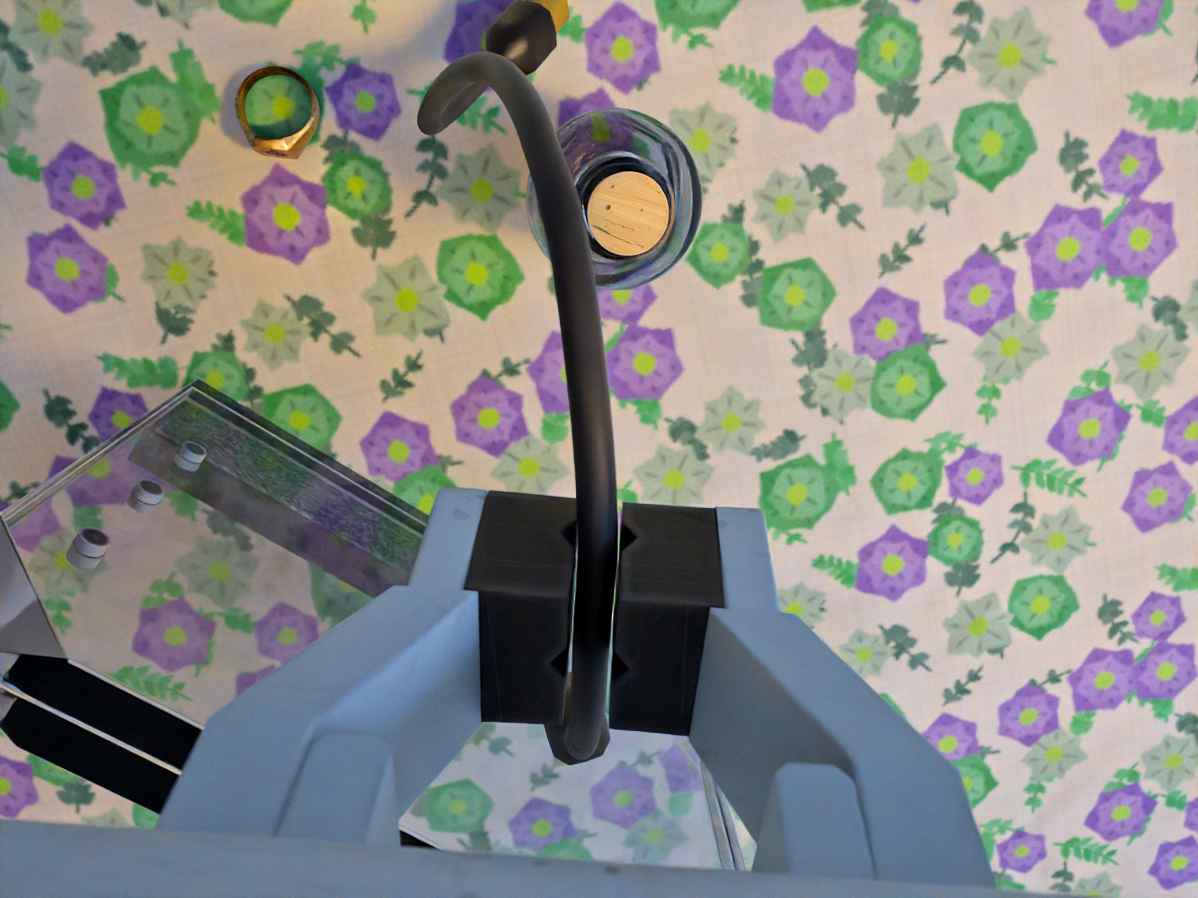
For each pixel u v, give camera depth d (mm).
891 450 300
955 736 335
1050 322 291
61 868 51
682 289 281
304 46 254
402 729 80
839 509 306
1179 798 350
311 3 251
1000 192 278
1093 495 310
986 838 350
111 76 254
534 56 237
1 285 268
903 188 276
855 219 278
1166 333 294
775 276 281
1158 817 352
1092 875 358
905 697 329
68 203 263
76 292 270
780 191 274
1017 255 284
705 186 272
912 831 64
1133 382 299
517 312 280
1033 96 270
